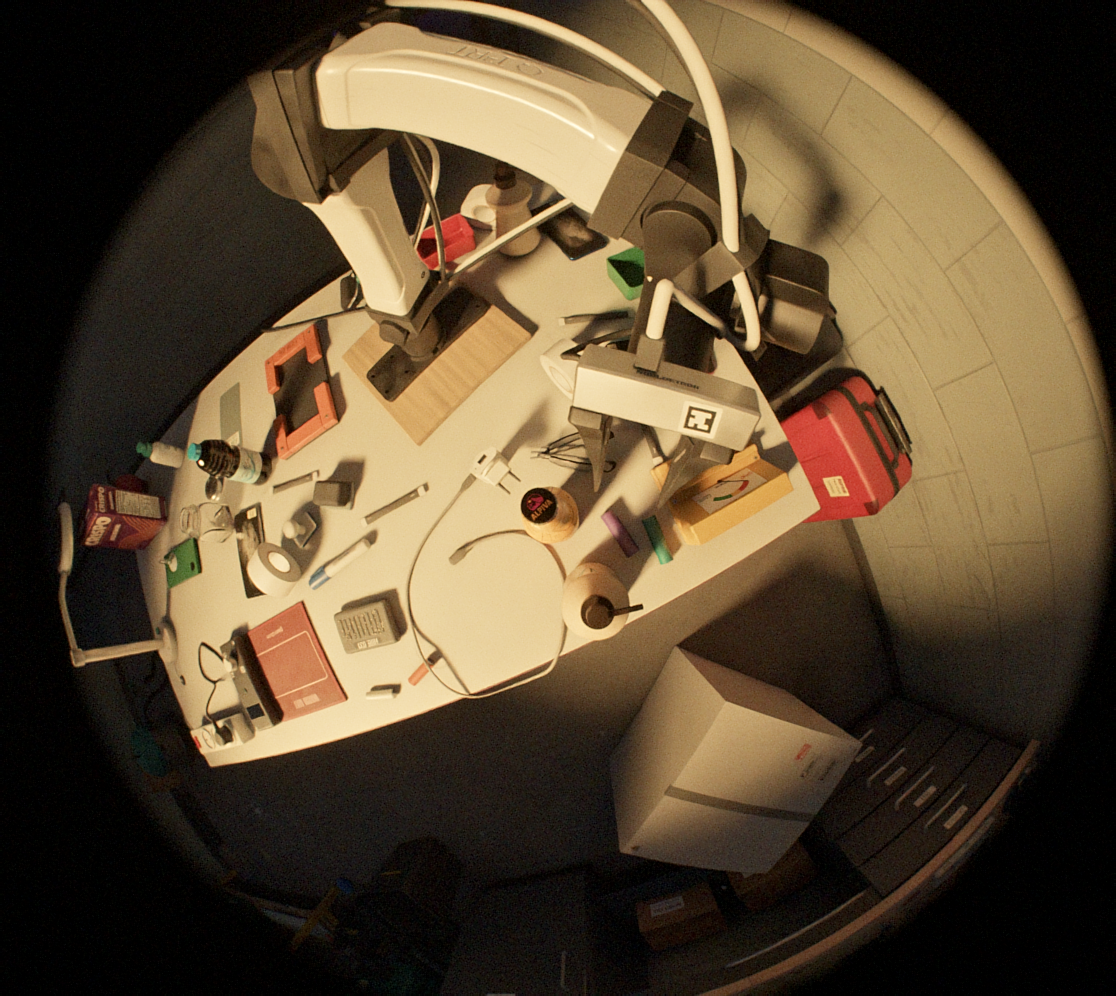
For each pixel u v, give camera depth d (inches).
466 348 19.97
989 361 18.02
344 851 44.63
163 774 32.27
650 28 21.97
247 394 20.61
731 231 5.20
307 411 20.09
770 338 8.59
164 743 36.98
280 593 17.12
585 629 13.94
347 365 20.06
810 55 12.50
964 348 20.23
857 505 34.23
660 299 5.66
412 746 48.10
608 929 31.74
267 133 3.61
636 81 4.66
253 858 42.17
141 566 19.18
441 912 31.54
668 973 25.71
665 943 29.07
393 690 18.28
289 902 40.30
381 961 24.33
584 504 19.60
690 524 17.32
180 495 19.86
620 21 23.44
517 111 4.37
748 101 23.25
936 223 15.96
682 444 11.54
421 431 19.47
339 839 45.04
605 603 13.12
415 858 39.01
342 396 20.40
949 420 25.48
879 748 36.06
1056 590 14.86
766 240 6.51
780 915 29.51
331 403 19.80
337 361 20.68
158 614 18.73
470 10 2.95
